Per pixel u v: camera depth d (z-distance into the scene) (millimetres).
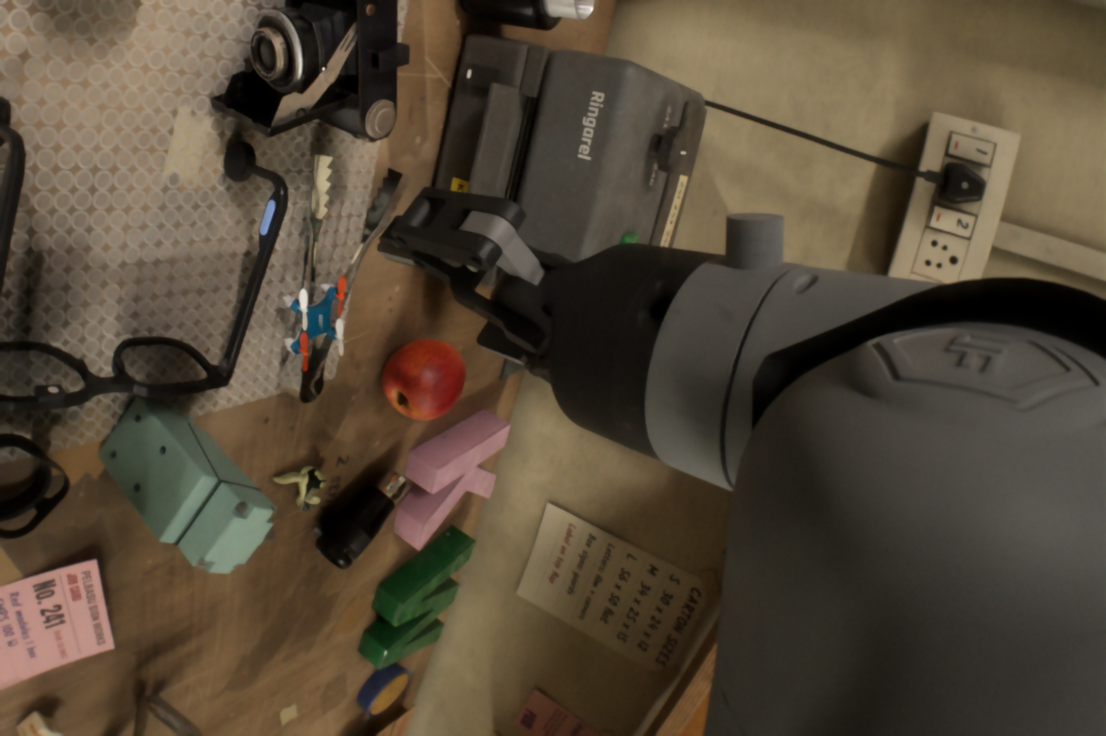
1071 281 409
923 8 500
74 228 310
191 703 474
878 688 53
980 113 468
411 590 659
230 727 530
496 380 728
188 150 352
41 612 335
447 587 729
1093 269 390
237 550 313
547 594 764
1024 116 440
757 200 617
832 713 58
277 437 471
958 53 480
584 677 721
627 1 712
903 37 515
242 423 439
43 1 268
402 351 525
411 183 511
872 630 54
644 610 674
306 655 596
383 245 311
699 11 655
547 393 780
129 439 344
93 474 351
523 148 476
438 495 639
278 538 505
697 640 627
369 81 348
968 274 449
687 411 166
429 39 480
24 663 332
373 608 667
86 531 355
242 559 319
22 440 299
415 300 559
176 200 354
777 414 85
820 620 61
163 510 308
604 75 421
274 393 456
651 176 478
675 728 410
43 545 332
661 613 659
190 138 351
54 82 283
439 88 505
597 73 424
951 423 60
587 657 721
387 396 527
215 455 353
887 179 529
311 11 344
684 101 498
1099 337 88
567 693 736
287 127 319
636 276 202
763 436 84
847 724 56
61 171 298
